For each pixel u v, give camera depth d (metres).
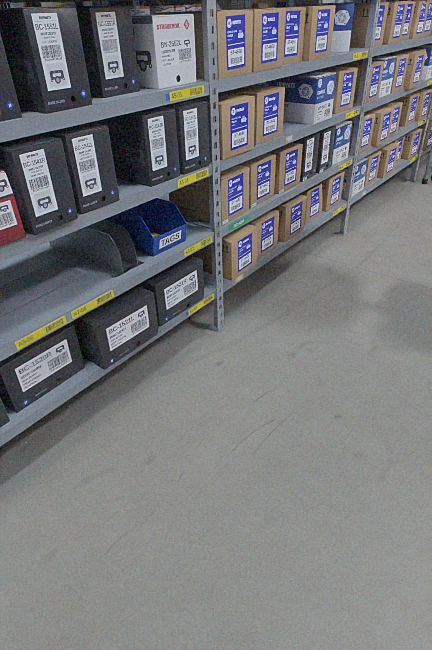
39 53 0.914
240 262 1.771
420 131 3.032
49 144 0.976
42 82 0.938
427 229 2.577
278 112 1.664
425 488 1.213
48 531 1.145
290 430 1.391
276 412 1.454
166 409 1.480
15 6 2.587
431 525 1.128
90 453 1.342
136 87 1.182
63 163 1.018
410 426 1.391
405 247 2.398
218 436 1.380
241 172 1.617
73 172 1.062
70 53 0.964
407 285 2.078
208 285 1.747
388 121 2.450
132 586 1.030
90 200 1.126
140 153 1.239
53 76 0.951
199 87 1.292
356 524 1.135
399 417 1.422
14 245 1.011
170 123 1.252
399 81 2.464
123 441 1.375
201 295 1.650
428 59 2.722
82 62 0.992
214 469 1.282
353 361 1.650
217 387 1.558
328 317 1.886
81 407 1.499
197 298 1.637
